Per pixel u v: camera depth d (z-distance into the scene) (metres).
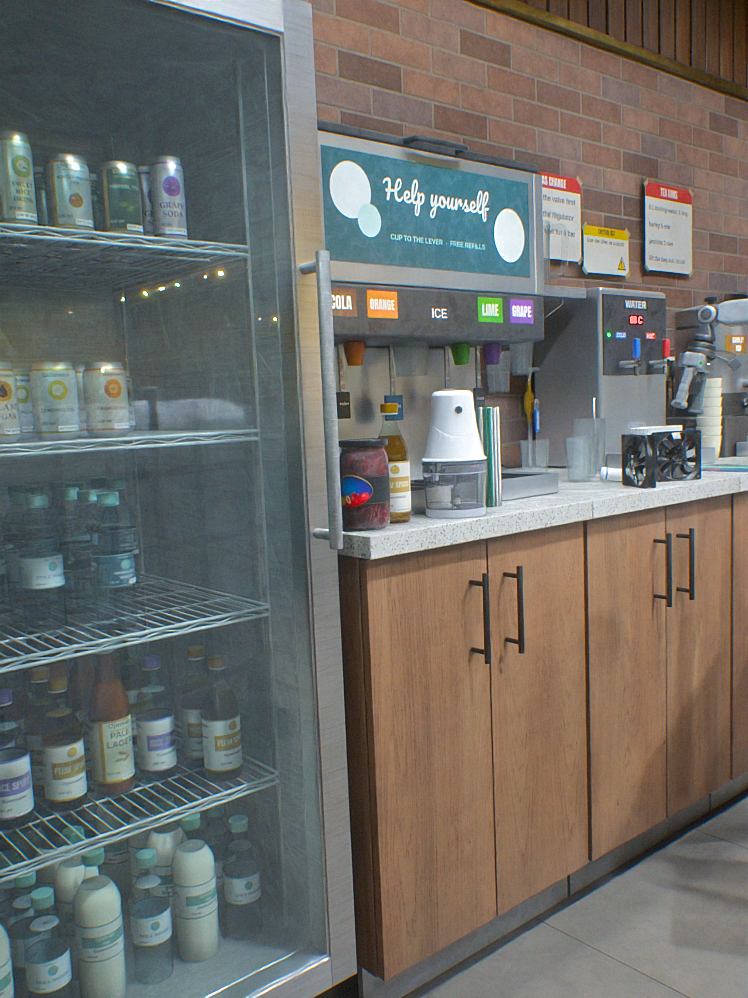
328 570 1.500
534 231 1.994
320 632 1.497
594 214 3.050
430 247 1.795
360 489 1.537
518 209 1.953
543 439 2.785
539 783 1.852
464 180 1.844
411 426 2.061
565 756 1.903
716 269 3.566
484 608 1.656
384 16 2.421
